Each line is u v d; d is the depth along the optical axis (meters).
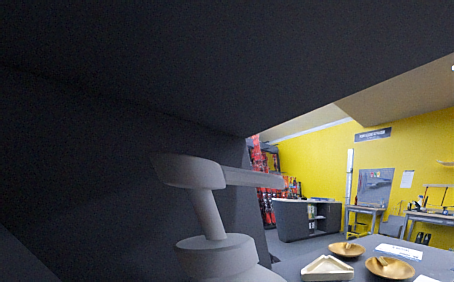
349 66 0.078
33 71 0.102
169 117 0.154
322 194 4.298
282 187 0.094
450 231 2.616
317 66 0.080
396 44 0.065
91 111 0.124
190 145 0.171
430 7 0.052
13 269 0.106
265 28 0.063
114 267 0.159
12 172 0.110
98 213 0.142
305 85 0.094
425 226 2.845
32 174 0.116
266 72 0.086
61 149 0.120
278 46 0.070
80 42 0.077
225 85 0.100
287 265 0.326
